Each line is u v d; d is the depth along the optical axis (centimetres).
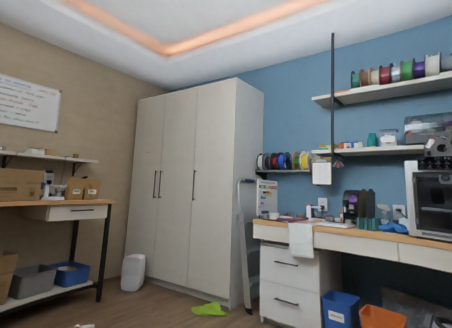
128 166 373.5
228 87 297.0
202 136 309.1
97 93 346.5
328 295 228.7
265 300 242.5
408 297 229.0
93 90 342.9
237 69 348.9
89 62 341.4
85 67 337.3
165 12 280.5
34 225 291.0
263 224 243.5
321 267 225.1
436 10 240.3
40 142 297.6
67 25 274.9
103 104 351.5
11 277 243.8
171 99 345.0
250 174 304.1
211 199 291.1
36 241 292.0
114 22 302.0
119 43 301.0
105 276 344.3
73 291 269.9
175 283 304.2
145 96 400.0
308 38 276.8
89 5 277.9
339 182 275.8
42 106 300.1
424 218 216.5
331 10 236.0
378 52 271.8
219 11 275.1
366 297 253.2
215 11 275.3
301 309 225.2
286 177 306.7
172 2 265.6
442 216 211.6
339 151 250.9
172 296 293.6
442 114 239.7
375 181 259.0
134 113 384.6
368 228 212.3
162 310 260.2
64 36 294.8
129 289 305.7
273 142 320.8
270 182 274.3
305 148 298.9
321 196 283.6
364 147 242.2
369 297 252.0
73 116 323.6
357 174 267.9
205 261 285.7
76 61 329.9
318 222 235.3
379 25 255.7
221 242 277.6
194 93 324.1
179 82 398.2
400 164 250.2
